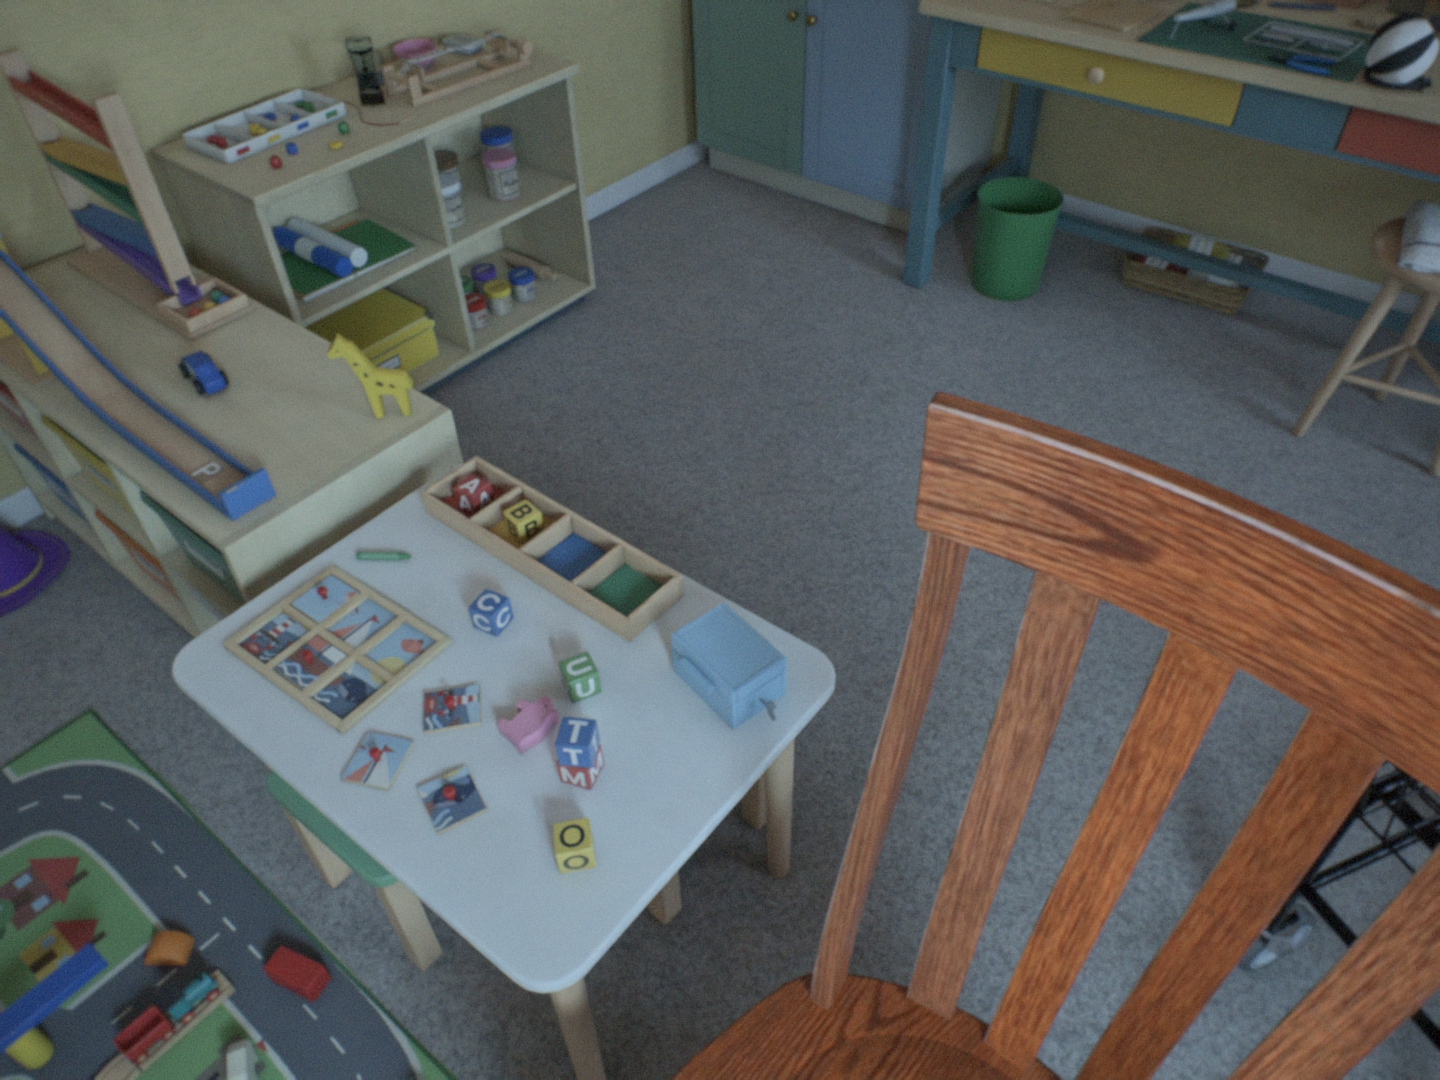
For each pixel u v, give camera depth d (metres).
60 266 2.081
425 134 2.232
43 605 2.118
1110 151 3.017
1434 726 0.584
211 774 1.813
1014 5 2.398
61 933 1.602
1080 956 0.875
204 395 1.746
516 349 2.756
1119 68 2.265
